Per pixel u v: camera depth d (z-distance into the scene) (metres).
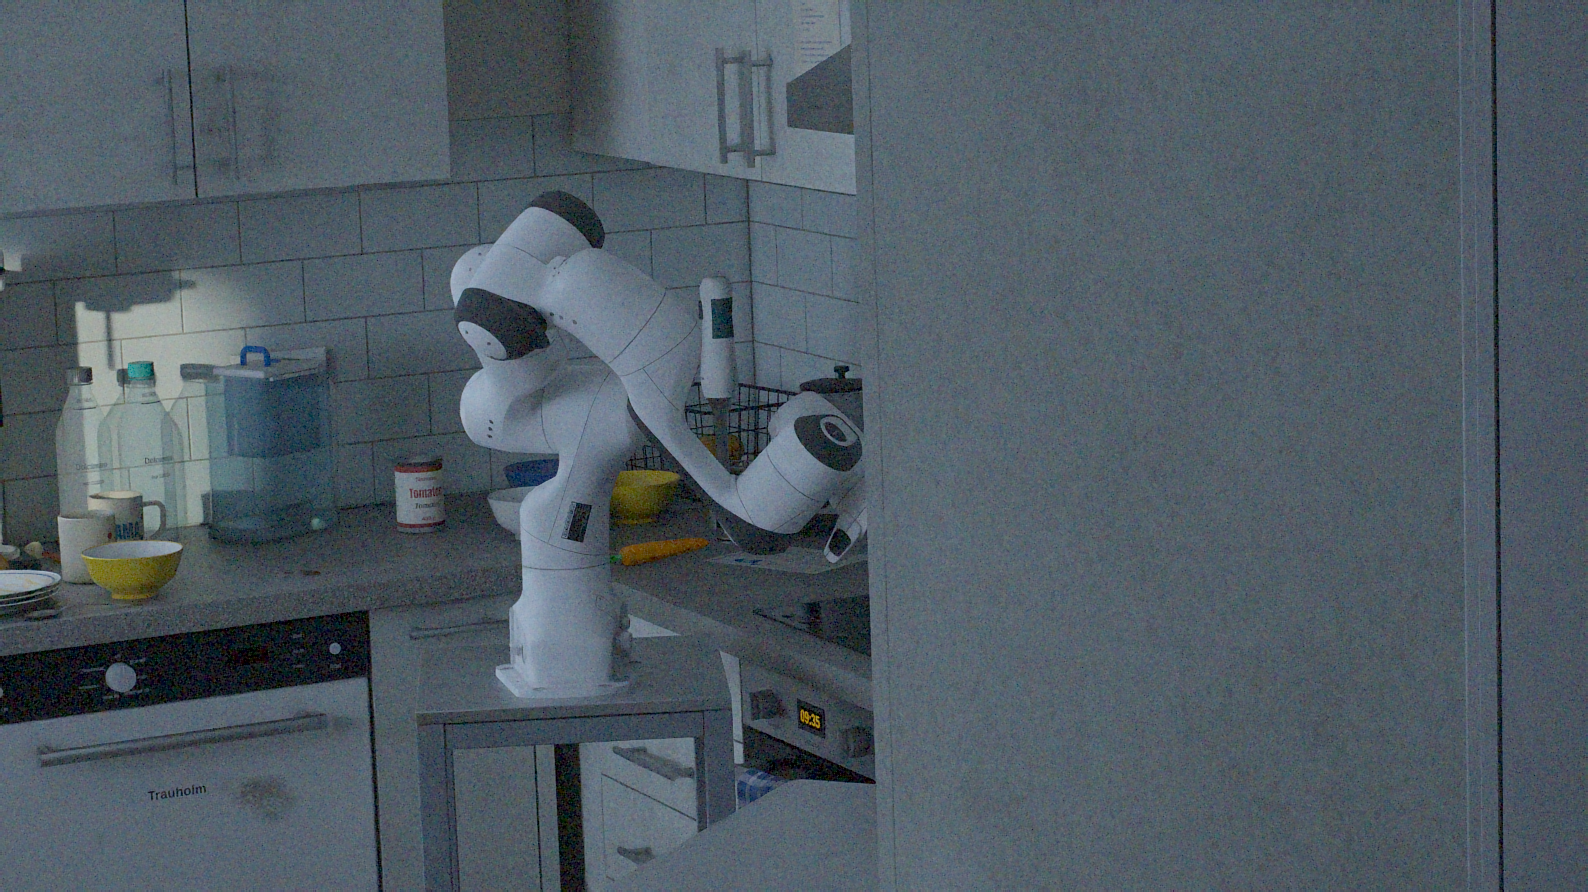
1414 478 1.367
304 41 5.891
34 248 6.087
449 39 6.345
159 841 5.679
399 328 6.365
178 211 6.181
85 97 5.756
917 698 1.720
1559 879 1.140
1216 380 1.476
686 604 5.483
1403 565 1.379
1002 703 1.651
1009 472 1.626
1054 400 1.586
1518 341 1.132
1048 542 1.602
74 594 5.719
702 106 5.949
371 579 5.750
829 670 5.065
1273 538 1.452
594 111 6.365
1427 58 1.336
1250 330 1.452
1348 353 1.396
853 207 6.267
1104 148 1.532
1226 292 1.464
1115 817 1.576
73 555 5.787
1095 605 1.573
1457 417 1.341
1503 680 1.155
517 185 6.425
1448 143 1.330
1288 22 1.409
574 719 4.852
